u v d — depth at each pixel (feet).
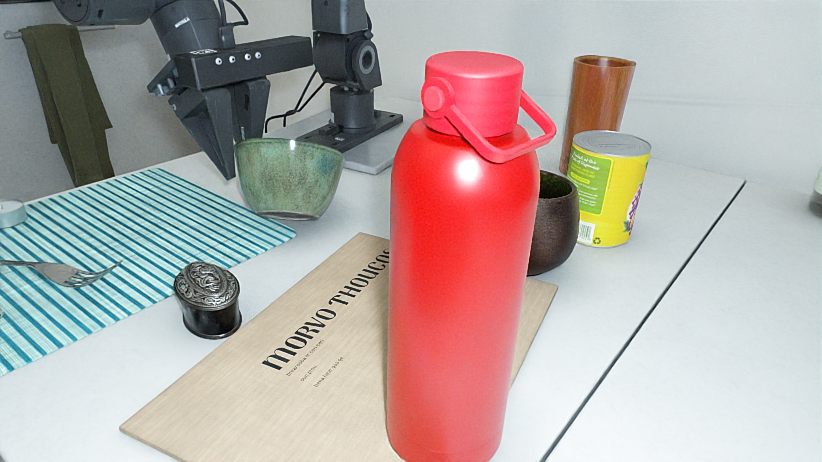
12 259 1.769
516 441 1.200
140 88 4.740
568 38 2.905
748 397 1.337
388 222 2.068
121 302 1.588
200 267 1.498
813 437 1.239
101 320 1.516
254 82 1.816
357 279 1.700
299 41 1.734
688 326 1.569
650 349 1.477
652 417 1.272
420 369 0.978
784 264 1.879
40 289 1.633
